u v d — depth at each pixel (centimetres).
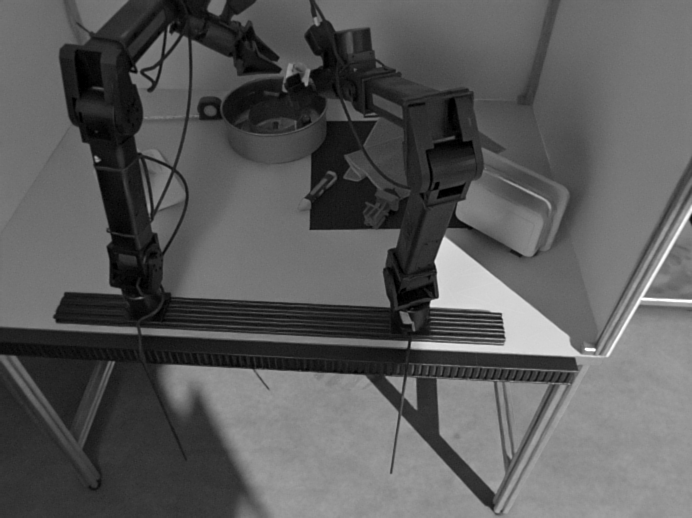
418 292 99.8
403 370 103.4
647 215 88.7
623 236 96.8
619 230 98.5
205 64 155.2
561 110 131.6
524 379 103.2
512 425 154.5
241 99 147.9
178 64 155.6
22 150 128.8
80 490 164.2
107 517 159.2
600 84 109.4
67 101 81.4
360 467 169.2
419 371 103.8
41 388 186.3
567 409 181.7
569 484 165.7
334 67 102.8
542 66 147.9
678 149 80.4
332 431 176.8
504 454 151.3
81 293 109.0
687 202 76.3
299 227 124.0
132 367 191.8
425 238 85.2
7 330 106.1
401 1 140.1
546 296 111.4
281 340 104.4
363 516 159.8
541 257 118.2
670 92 83.2
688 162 74.0
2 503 161.5
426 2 139.9
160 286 105.6
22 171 129.2
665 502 162.1
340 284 113.3
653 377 189.5
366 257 118.2
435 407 182.3
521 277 114.6
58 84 142.4
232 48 104.0
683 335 200.8
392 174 135.3
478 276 114.8
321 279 114.2
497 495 155.8
